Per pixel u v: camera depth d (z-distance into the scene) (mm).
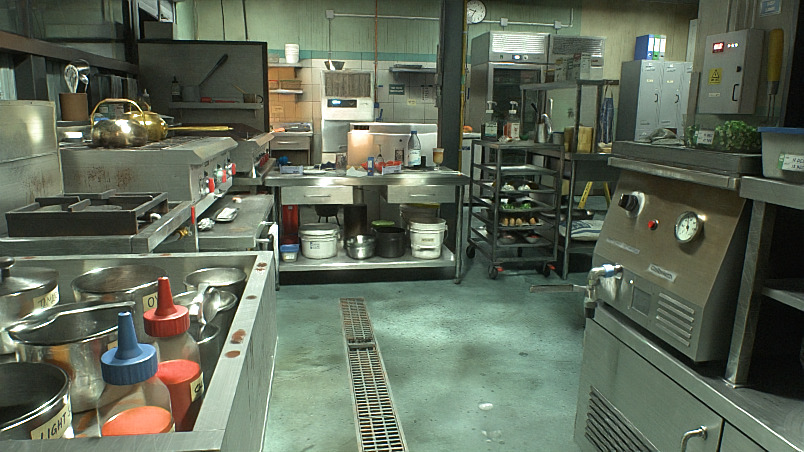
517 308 3042
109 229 1380
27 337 599
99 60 3301
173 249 1891
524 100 4186
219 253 859
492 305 3085
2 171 1391
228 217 2162
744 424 939
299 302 3083
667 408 1164
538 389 2143
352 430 1848
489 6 6565
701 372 1089
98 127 1855
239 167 3180
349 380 2195
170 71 4161
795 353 1177
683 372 1106
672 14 6964
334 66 5998
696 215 1111
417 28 6485
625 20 6879
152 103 4189
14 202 1447
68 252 1265
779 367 1110
